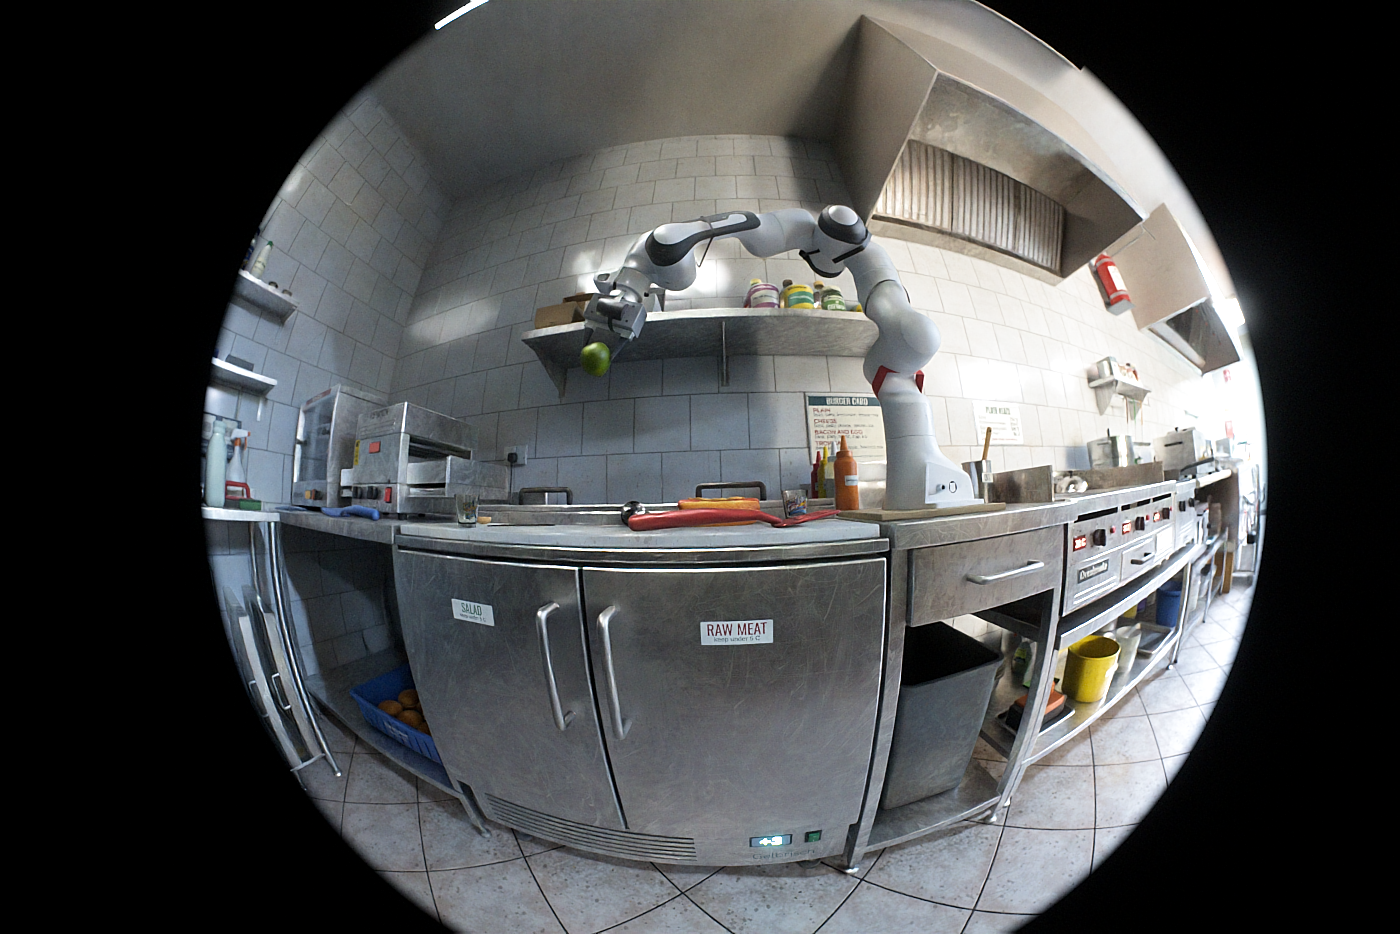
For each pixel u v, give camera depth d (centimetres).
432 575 43.8
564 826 42.7
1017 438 118.4
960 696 54.3
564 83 82.0
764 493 72.9
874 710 42.7
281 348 44.7
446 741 40.1
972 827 42.9
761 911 32.7
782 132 132.4
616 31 58.7
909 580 47.9
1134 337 129.6
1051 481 56.3
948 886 27.1
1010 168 89.8
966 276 126.6
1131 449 84.0
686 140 133.8
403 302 117.0
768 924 28.6
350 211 57.4
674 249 58.1
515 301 122.7
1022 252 118.0
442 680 41.7
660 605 44.2
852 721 42.5
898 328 56.9
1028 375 122.1
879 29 47.1
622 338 68.3
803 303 96.3
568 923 22.0
